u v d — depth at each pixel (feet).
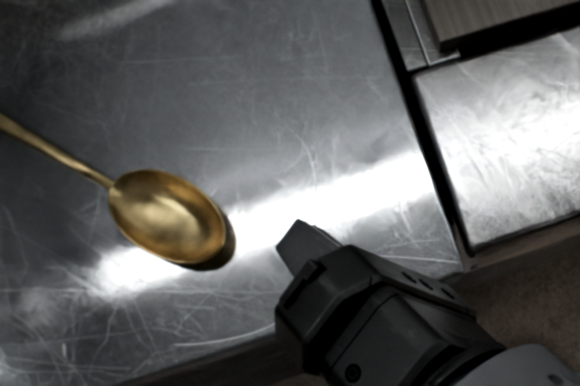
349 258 1.261
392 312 1.229
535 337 4.699
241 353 2.137
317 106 1.915
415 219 1.874
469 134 1.939
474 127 1.942
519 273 4.757
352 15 1.951
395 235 1.868
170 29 1.946
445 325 1.277
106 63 1.932
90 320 1.834
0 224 1.868
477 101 1.952
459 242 2.279
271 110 1.913
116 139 1.902
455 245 1.868
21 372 1.813
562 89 1.958
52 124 1.908
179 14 1.952
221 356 1.903
